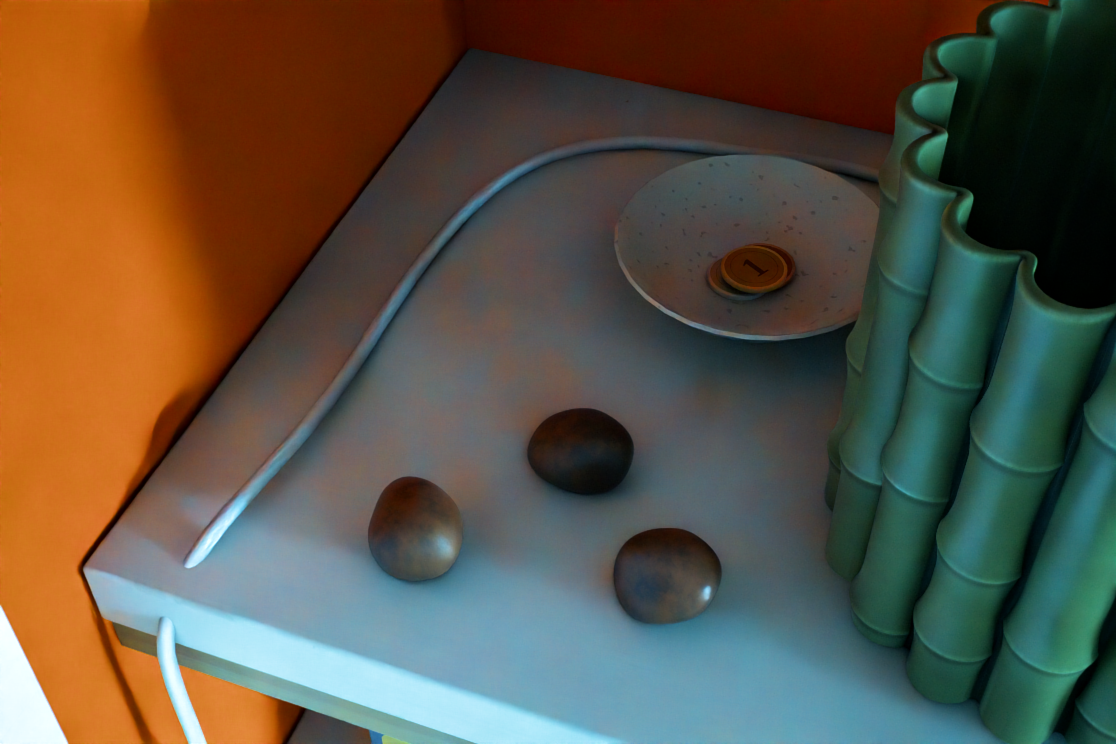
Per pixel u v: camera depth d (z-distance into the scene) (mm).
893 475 378
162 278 458
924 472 370
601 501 469
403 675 424
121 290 437
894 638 421
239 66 470
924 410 357
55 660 454
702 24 606
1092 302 474
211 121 462
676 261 543
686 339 521
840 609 438
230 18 458
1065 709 398
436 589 444
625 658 427
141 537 459
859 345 410
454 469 478
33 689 446
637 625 435
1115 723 381
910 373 357
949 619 386
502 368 511
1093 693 383
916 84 361
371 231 564
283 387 505
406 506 438
